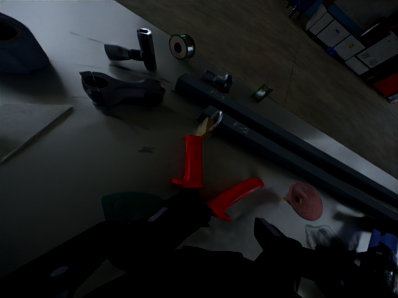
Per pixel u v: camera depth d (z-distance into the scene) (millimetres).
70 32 288
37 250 150
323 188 403
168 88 332
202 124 292
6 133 178
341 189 377
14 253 143
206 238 223
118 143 231
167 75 350
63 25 289
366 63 6655
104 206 175
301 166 348
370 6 8267
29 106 200
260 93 422
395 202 514
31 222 157
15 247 145
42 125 197
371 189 483
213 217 242
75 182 187
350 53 6542
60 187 179
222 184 278
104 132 230
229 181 288
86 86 209
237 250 235
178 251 67
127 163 224
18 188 164
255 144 327
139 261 68
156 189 225
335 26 5937
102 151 217
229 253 70
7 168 167
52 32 271
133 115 265
